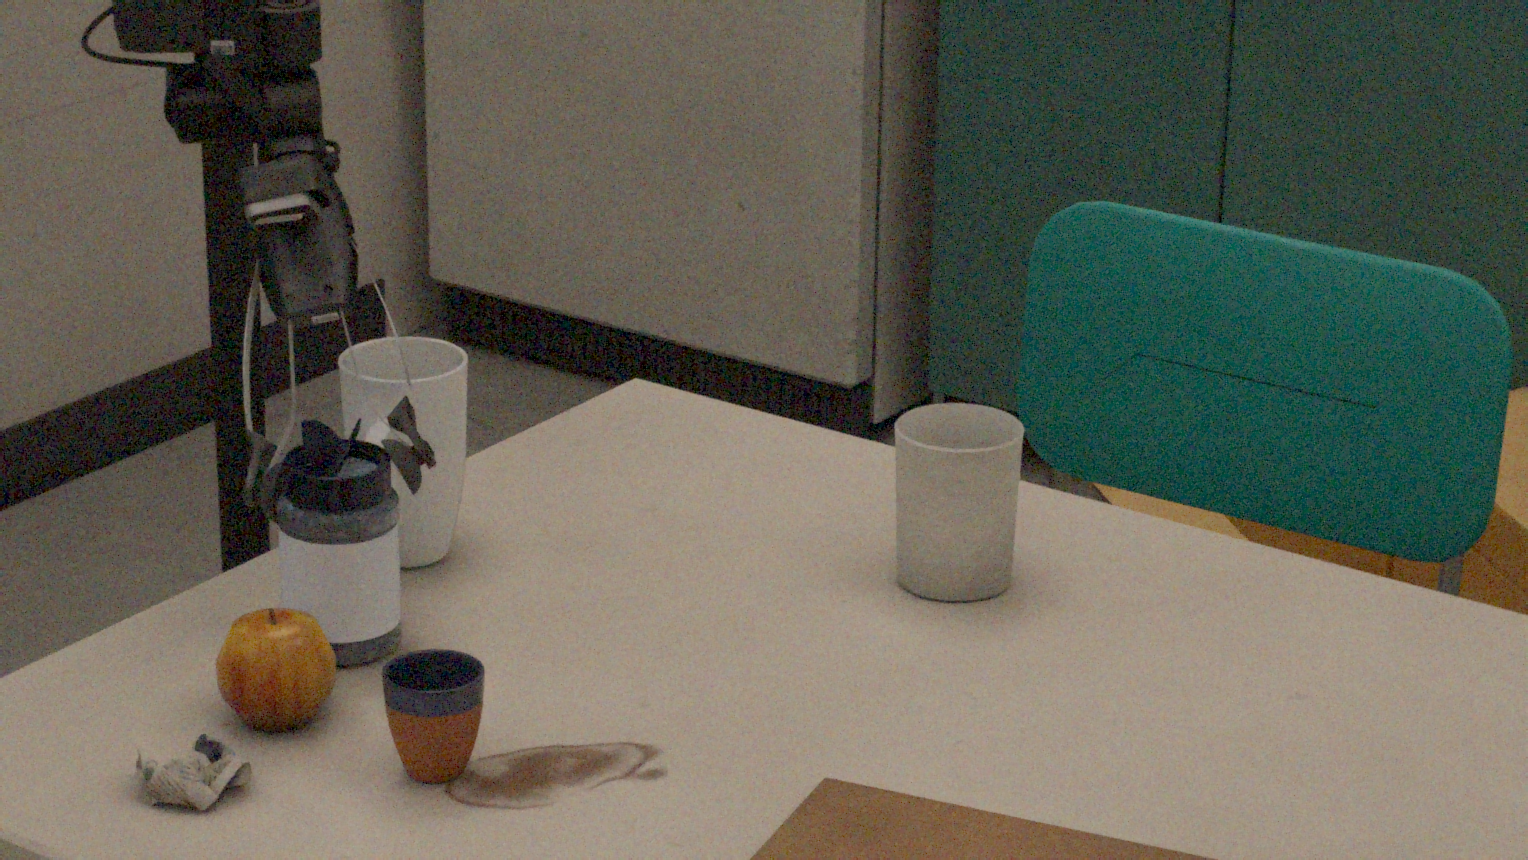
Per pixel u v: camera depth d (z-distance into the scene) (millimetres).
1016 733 2155
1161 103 4197
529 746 2130
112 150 4374
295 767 2100
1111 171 4266
